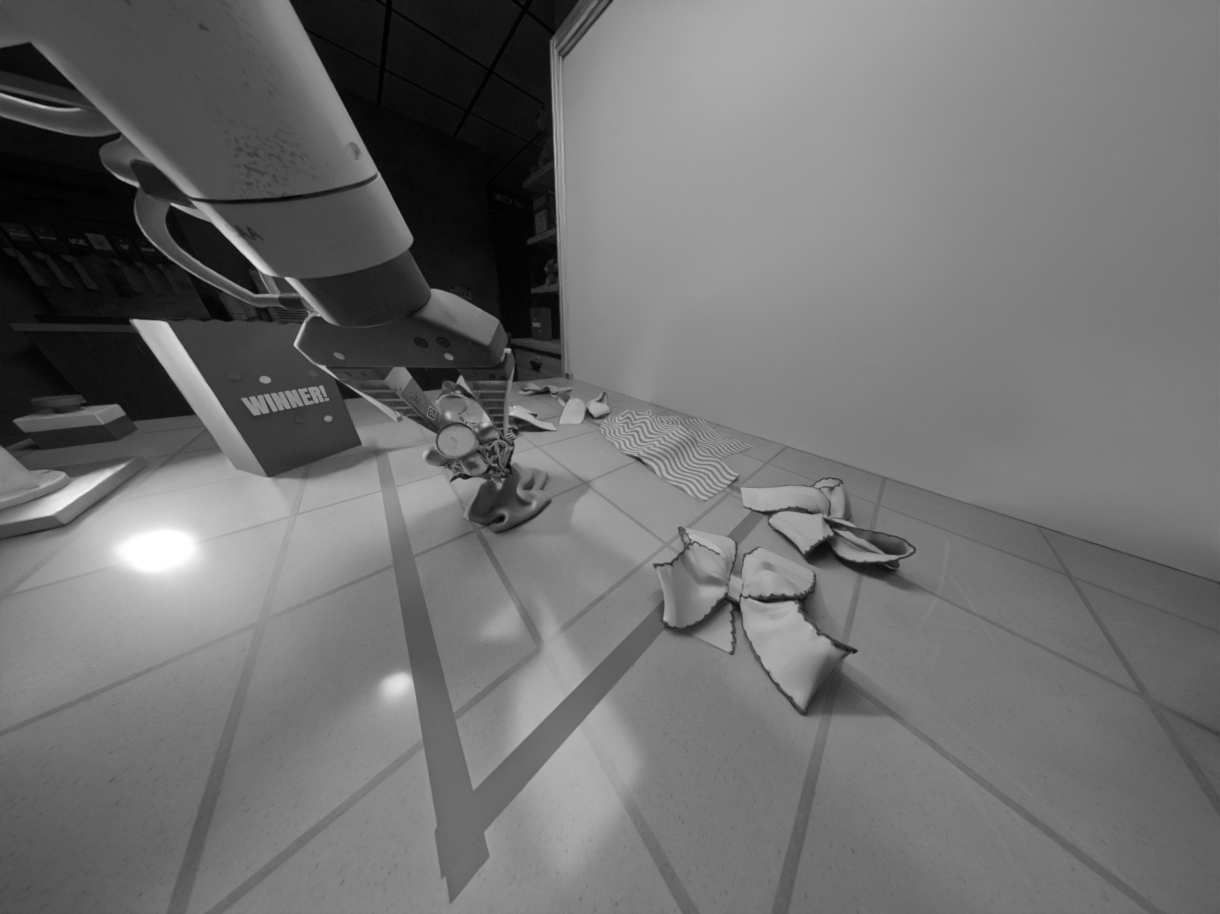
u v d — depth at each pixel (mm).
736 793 148
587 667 198
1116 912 122
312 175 106
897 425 464
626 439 588
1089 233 306
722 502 397
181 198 111
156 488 360
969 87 336
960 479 427
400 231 142
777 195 503
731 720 176
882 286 435
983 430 397
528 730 166
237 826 131
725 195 566
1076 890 127
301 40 97
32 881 116
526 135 2615
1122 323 305
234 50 83
